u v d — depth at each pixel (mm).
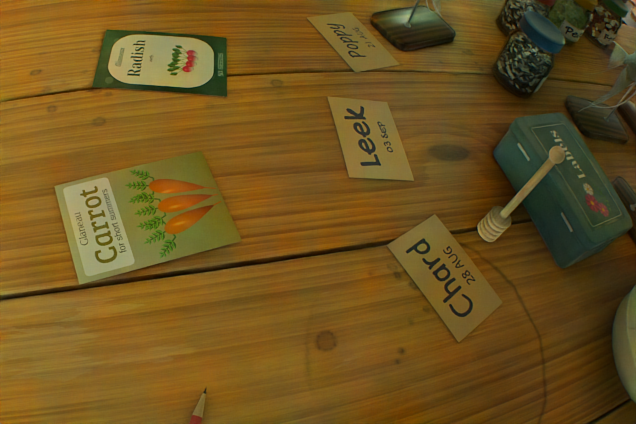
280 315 332
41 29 465
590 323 333
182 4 490
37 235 355
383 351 322
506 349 323
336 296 340
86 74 434
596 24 524
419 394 307
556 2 505
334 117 417
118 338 322
